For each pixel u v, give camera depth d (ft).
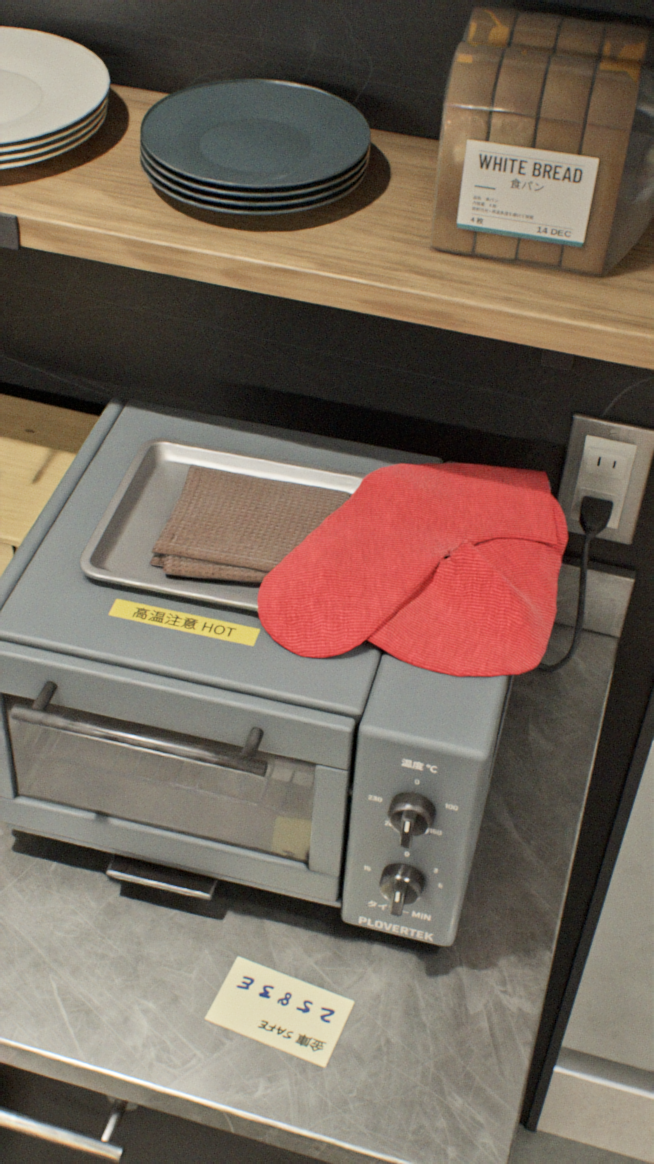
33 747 3.669
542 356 3.853
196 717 3.149
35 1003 3.408
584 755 4.026
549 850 3.787
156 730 3.895
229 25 3.535
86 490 3.567
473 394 4.018
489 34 3.060
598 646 4.336
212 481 3.540
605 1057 6.643
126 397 4.378
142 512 3.506
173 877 3.544
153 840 3.481
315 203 3.214
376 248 3.180
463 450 4.150
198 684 3.148
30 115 3.384
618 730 4.686
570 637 4.359
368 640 3.190
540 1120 6.410
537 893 3.688
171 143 3.285
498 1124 3.238
